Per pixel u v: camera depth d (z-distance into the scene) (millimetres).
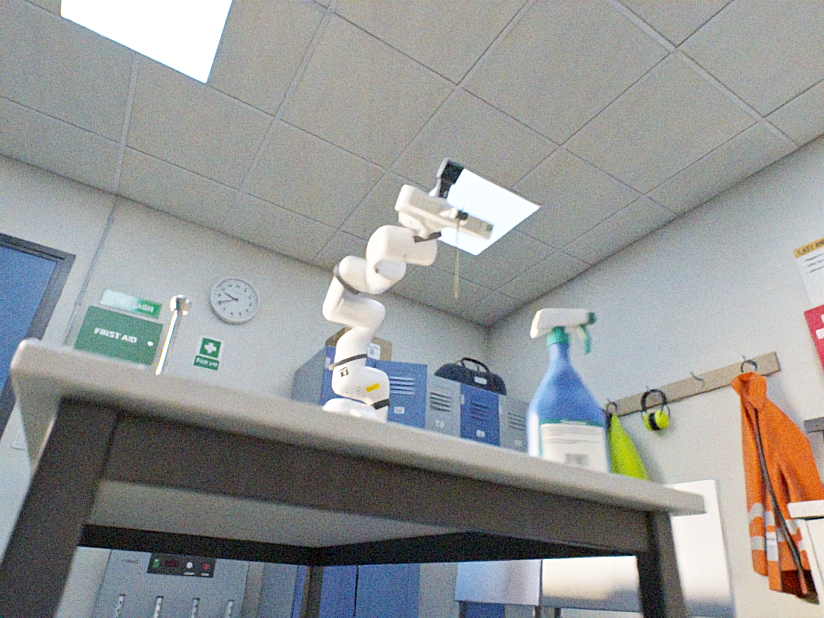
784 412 2262
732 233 2702
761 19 1998
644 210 2980
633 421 2893
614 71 2224
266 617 2538
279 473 446
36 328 2640
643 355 2957
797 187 2484
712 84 2249
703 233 2847
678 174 2719
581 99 2355
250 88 2402
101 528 1277
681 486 999
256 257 3454
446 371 3512
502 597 1386
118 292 2917
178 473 406
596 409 727
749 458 2143
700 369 2644
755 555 2092
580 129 2499
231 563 2621
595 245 3292
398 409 2897
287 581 2440
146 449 401
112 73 2371
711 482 957
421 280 3767
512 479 547
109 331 2681
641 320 3035
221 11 2072
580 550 747
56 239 2856
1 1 2102
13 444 2422
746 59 2144
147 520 1116
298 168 2838
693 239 2890
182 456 412
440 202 1008
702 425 2555
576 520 601
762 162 2619
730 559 2282
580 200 2937
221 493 418
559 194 2905
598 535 610
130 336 2723
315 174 2871
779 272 2445
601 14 2014
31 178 2907
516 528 553
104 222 3025
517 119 2472
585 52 2155
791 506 1596
